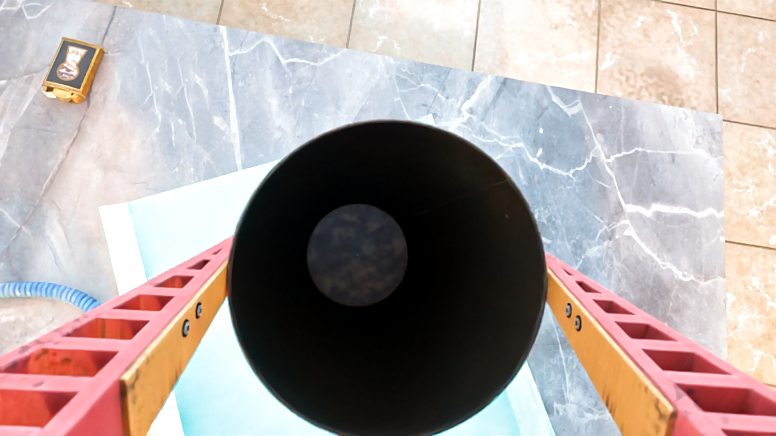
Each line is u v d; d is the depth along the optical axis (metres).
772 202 1.436
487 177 0.154
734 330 1.340
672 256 0.606
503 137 0.622
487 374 0.153
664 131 0.643
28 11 0.604
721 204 0.627
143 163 0.575
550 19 1.511
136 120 0.586
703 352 0.103
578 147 0.628
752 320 1.351
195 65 0.608
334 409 0.151
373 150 0.171
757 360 1.327
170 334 0.101
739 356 1.325
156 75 0.600
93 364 0.092
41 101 0.581
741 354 1.327
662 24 1.541
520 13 1.506
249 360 0.136
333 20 1.446
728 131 1.476
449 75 0.635
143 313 0.105
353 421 0.147
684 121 0.649
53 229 0.550
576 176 0.619
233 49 0.617
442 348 0.187
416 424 0.147
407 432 0.143
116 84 0.594
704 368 0.101
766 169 1.458
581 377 0.563
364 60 0.629
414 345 0.203
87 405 0.076
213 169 0.580
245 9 1.429
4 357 0.087
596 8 1.534
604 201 0.614
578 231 0.603
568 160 0.623
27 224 0.549
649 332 0.115
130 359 0.088
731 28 1.559
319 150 0.151
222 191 0.447
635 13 1.542
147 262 0.426
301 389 0.151
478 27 1.483
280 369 0.152
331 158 0.167
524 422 0.408
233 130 0.593
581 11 1.527
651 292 0.593
